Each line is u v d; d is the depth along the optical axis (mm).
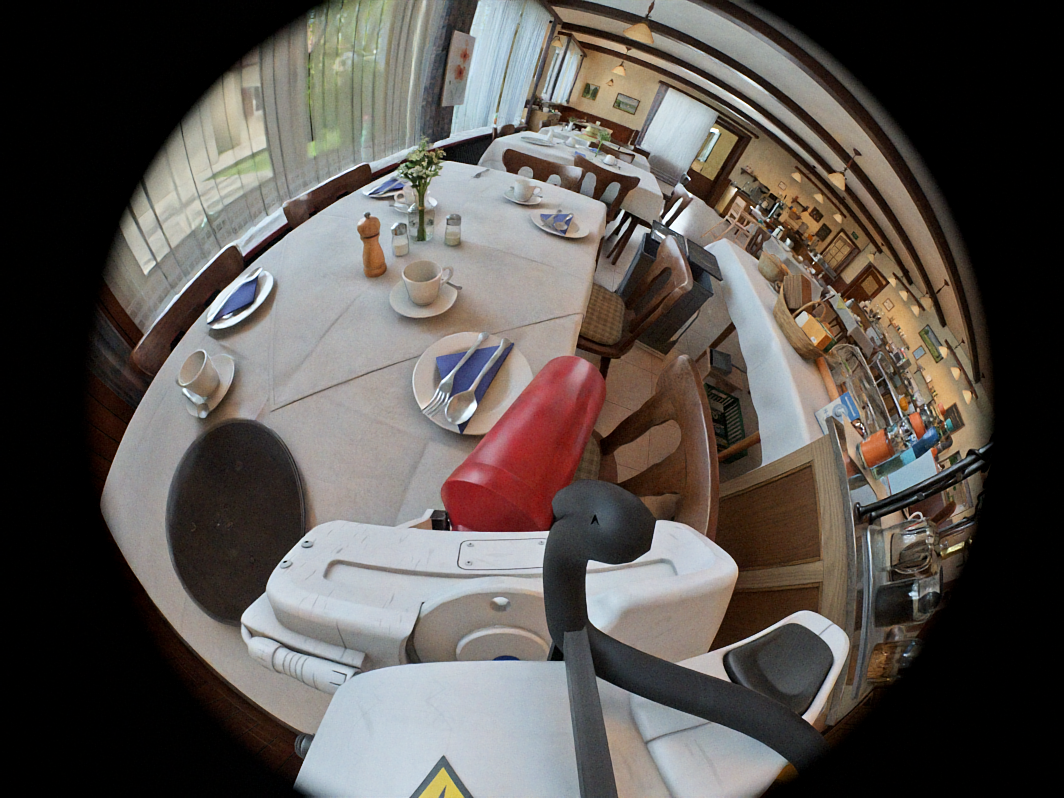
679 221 3686
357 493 346
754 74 1231
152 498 185
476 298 581
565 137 2276
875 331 3644
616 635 68
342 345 449
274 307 445
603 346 1029
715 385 1810
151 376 269
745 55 967
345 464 360
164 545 167
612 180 1453
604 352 1020
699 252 1329
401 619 66
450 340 487
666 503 1279
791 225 4983
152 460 211
